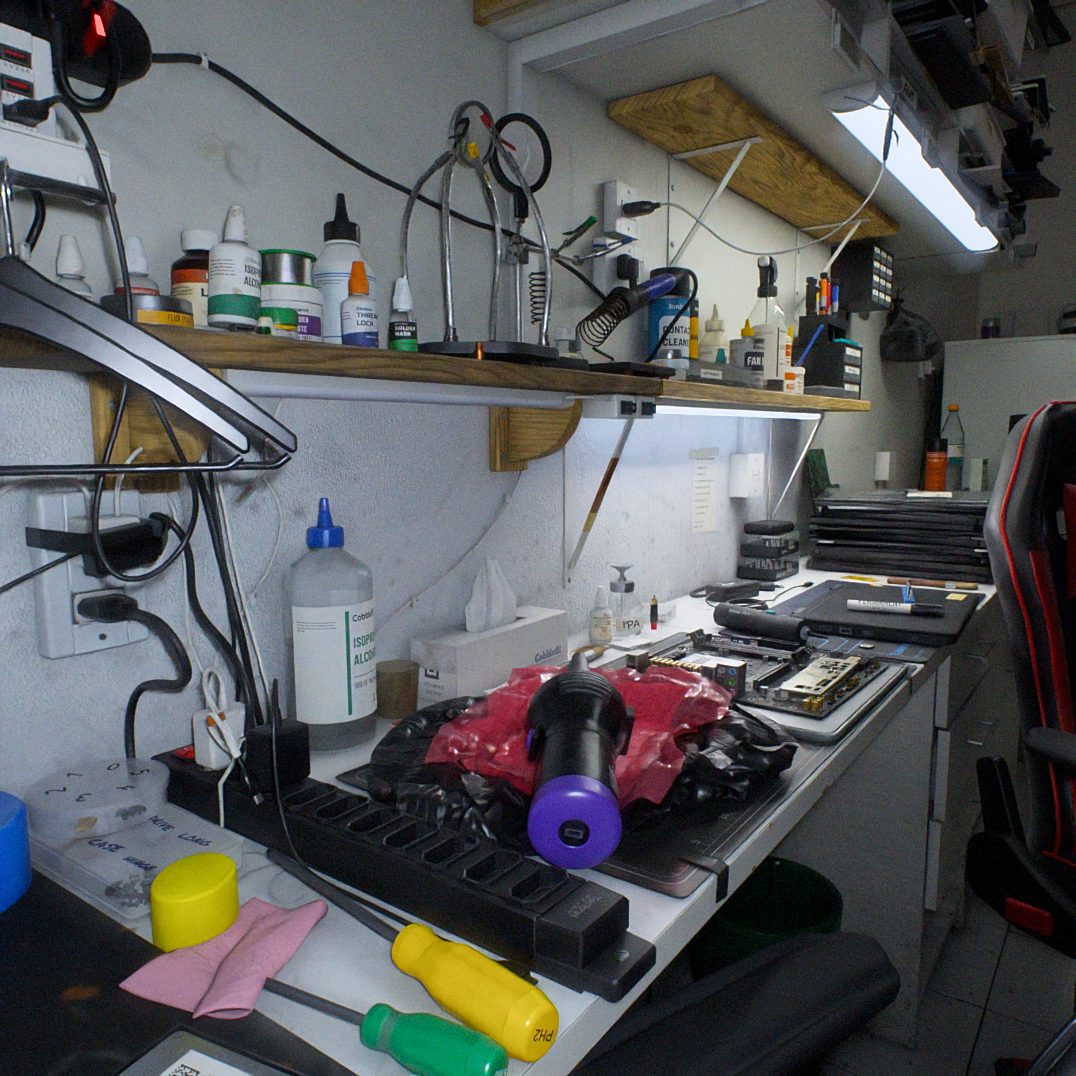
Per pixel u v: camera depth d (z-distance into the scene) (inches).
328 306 30.80
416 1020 15.51
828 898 55.46
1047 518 51.86
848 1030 22.53
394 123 35.18
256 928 19.58
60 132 24.69
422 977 17.19
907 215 73.15
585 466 48.78
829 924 51.62
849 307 84.46
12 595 24.45
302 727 24.73
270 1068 14.82
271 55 30.22
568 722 25.24
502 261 39.15
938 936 63.49
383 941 19.38
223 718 23.99
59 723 25.76
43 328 17.47
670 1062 20.67
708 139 51.59
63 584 24.76
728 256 62.88
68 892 21.32
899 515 67.83
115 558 23.81
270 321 26.35
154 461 25.52
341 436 33.94
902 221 75.22
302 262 29.18
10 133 18.38
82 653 25.38
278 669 32.23
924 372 115.13
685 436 58.97
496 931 18.74
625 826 23.91
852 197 64.56
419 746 28.40
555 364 39.15
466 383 32.13
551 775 22.62
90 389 25.68
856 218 70.68
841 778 57.43
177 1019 16.64
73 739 26.13
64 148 19.30
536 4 37.04
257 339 23.65
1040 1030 58.38
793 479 71.71
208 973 18.01
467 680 36.69
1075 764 39.24
